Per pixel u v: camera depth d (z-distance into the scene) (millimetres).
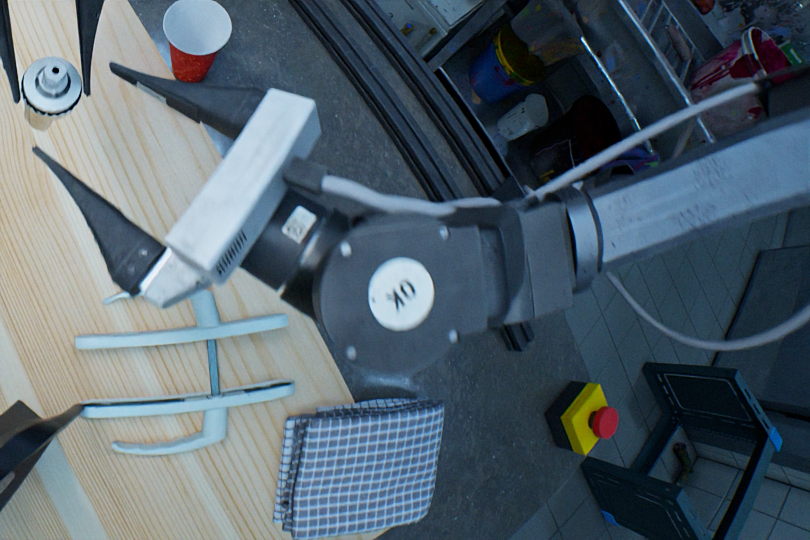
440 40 1115
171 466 332
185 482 319
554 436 208
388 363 98
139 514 304
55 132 552
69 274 460
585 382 216
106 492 324
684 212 68
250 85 547
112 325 425
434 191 414
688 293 544
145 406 349
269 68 554
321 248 169
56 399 388
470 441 257
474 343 323
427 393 311
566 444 186
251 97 247
